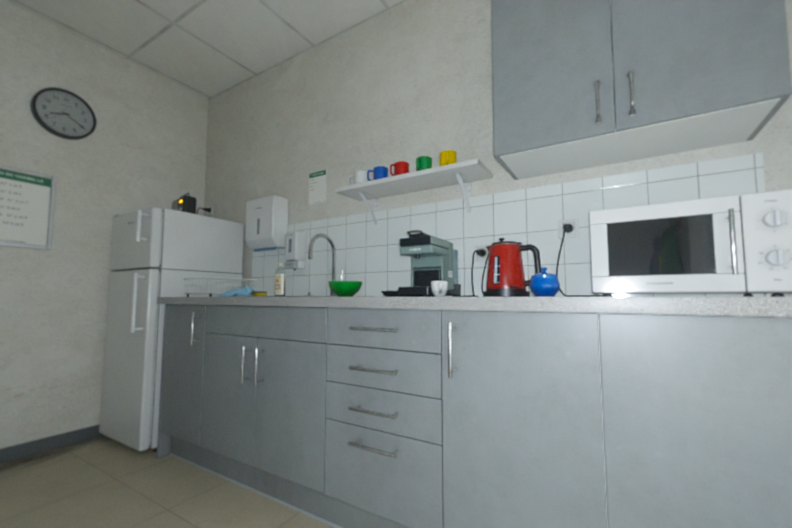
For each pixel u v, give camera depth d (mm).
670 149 1308
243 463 1725
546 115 1275
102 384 2306
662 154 1353
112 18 2178
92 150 2365
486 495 1051
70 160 2268
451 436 1119
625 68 1157
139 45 2408
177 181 2815
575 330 957
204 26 2237
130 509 1535
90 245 2336
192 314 1848
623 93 1155
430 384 1168
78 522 1450
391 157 2021
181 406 1921
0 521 1460
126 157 2528
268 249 2394
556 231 1534
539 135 1283
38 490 1691
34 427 2086
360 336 1329
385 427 1247
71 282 2248
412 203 1928
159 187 2702
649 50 1126
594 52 1208
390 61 2069
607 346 917
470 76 1799
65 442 2191
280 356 1547
